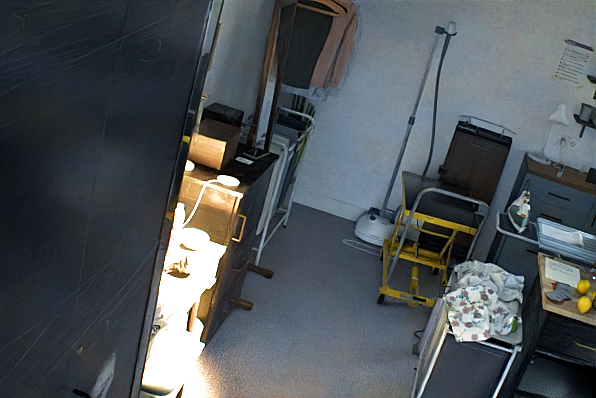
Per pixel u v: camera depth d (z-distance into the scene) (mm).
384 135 5716
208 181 3480
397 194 5835
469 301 3589
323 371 4021
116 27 1168
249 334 4168
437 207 4780
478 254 5834
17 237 1068
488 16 5290
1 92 901
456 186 5250
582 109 5205
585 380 3741
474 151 5468
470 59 5412
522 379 3616
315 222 5756
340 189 5917
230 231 3532
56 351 1348
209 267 3137
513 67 5363
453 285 3766
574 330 3351
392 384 4063
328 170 5890
